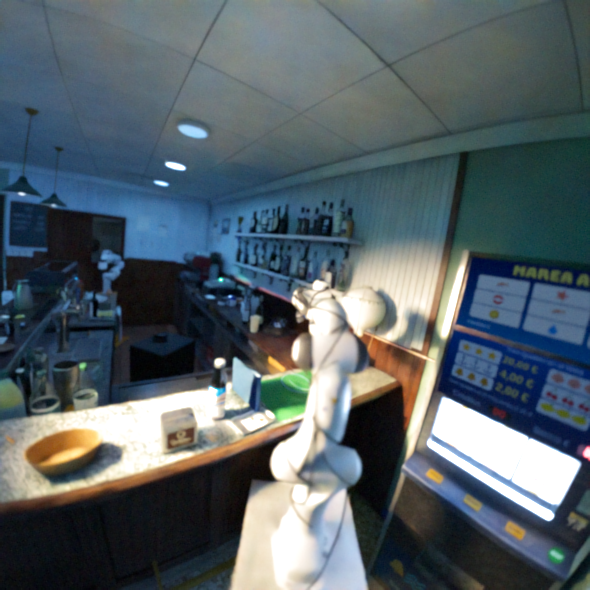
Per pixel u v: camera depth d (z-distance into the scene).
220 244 4.361
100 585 0.811
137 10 0.700
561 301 0.676
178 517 1.015
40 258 3.405
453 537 0.832
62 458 0.649
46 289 2.179
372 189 1.794
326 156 1.911
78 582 0.758
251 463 1.222
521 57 0.686
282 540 0.681
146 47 0.897
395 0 0.606
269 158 2.126
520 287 0.766
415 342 1.509
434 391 0.960
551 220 0.993
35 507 0.495
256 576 0.598
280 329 2.184
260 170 2.501
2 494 0.477
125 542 0.875
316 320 0.762
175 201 4.470
